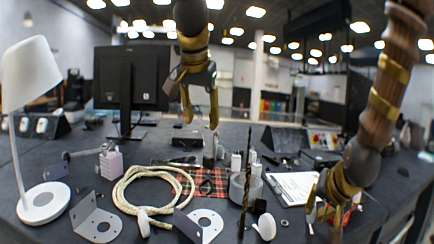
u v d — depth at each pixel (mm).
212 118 427
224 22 8183
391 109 148
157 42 12381
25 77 221
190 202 498
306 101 15038
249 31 9054
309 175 699
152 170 654
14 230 214
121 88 924
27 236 225
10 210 245
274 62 13318
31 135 733
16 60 199
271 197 548
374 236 455
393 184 571
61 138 817
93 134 967
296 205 498
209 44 12993
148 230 336
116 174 559
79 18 5531
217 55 13153
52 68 295
